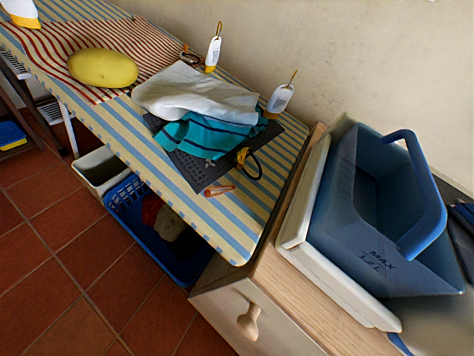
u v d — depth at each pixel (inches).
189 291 30.41
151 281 29.72
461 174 15.47
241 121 13.66
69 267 27.78
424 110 14.79
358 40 14.94
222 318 18.40
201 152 11.61
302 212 8.29
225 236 8.92
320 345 7.72
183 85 15.87
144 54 17.33
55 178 34.97
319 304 8.29
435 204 5.93
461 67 12.64
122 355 24.04
